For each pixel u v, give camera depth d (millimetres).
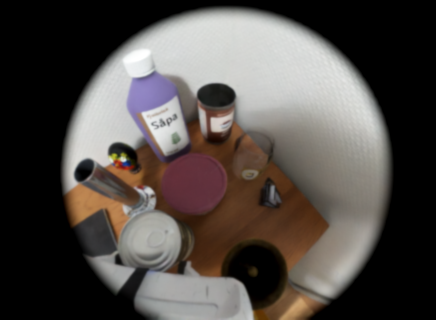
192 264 241
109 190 173
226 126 302
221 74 333
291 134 292
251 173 267
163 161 310
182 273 159
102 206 269
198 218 275
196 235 262
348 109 178
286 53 205
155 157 324
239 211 286
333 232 330
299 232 276
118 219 262
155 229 163
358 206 239
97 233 237
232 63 314
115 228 254
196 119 378
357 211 245
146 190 279
